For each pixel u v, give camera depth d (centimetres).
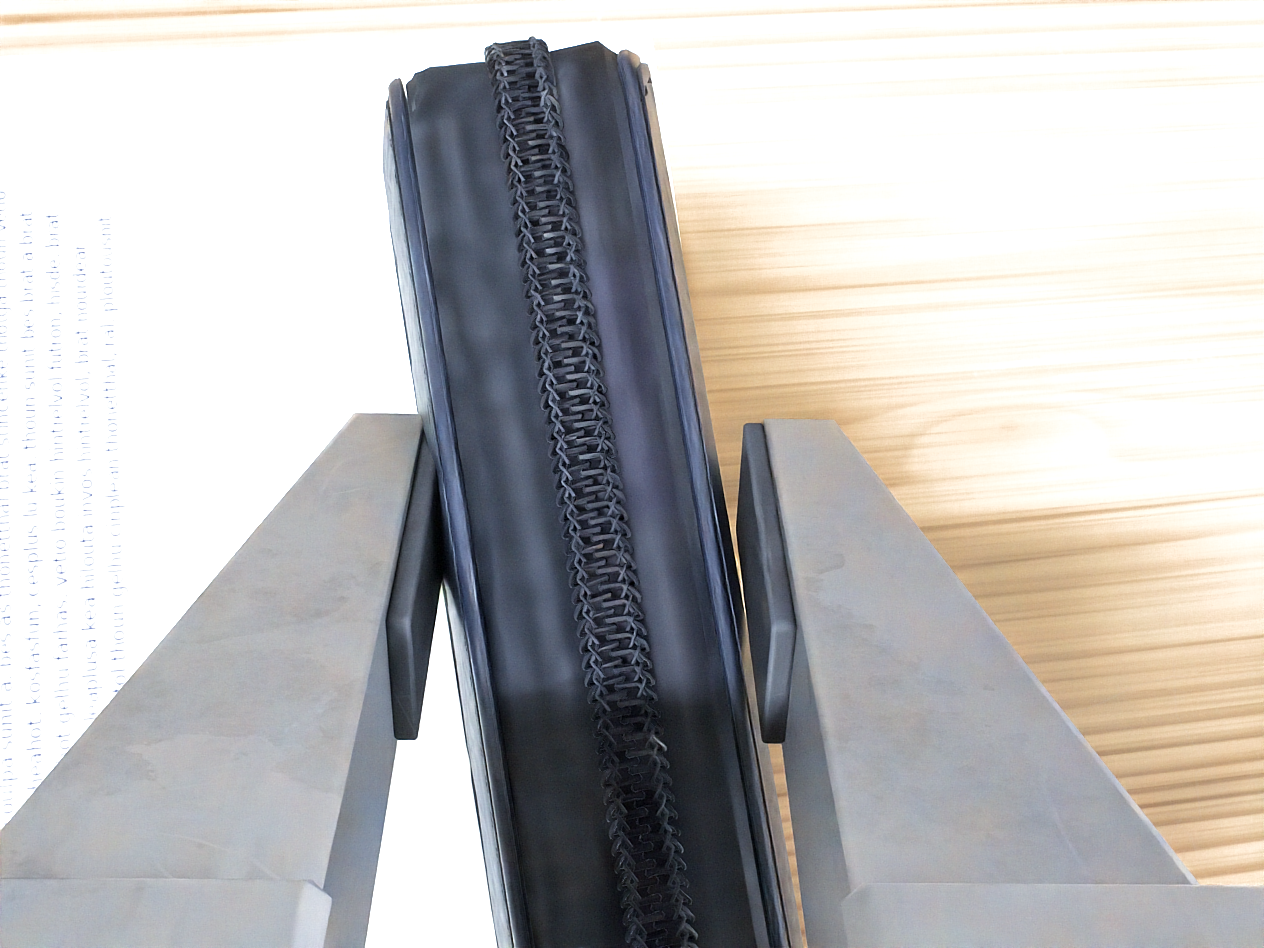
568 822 13.2
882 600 12.4
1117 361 30.8
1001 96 32.2
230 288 28.7
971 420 30.0
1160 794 28.4
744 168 30.9
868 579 12.7
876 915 9.1
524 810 13.3
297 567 12.6
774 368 29.8
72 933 8.9
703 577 13.7
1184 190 32.1
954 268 30.9
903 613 12.3
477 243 13.9
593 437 13.6
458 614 13.9
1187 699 29.0
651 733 13.2
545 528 13.6
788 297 30.3
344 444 14.4
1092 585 29.4
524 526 13.6
